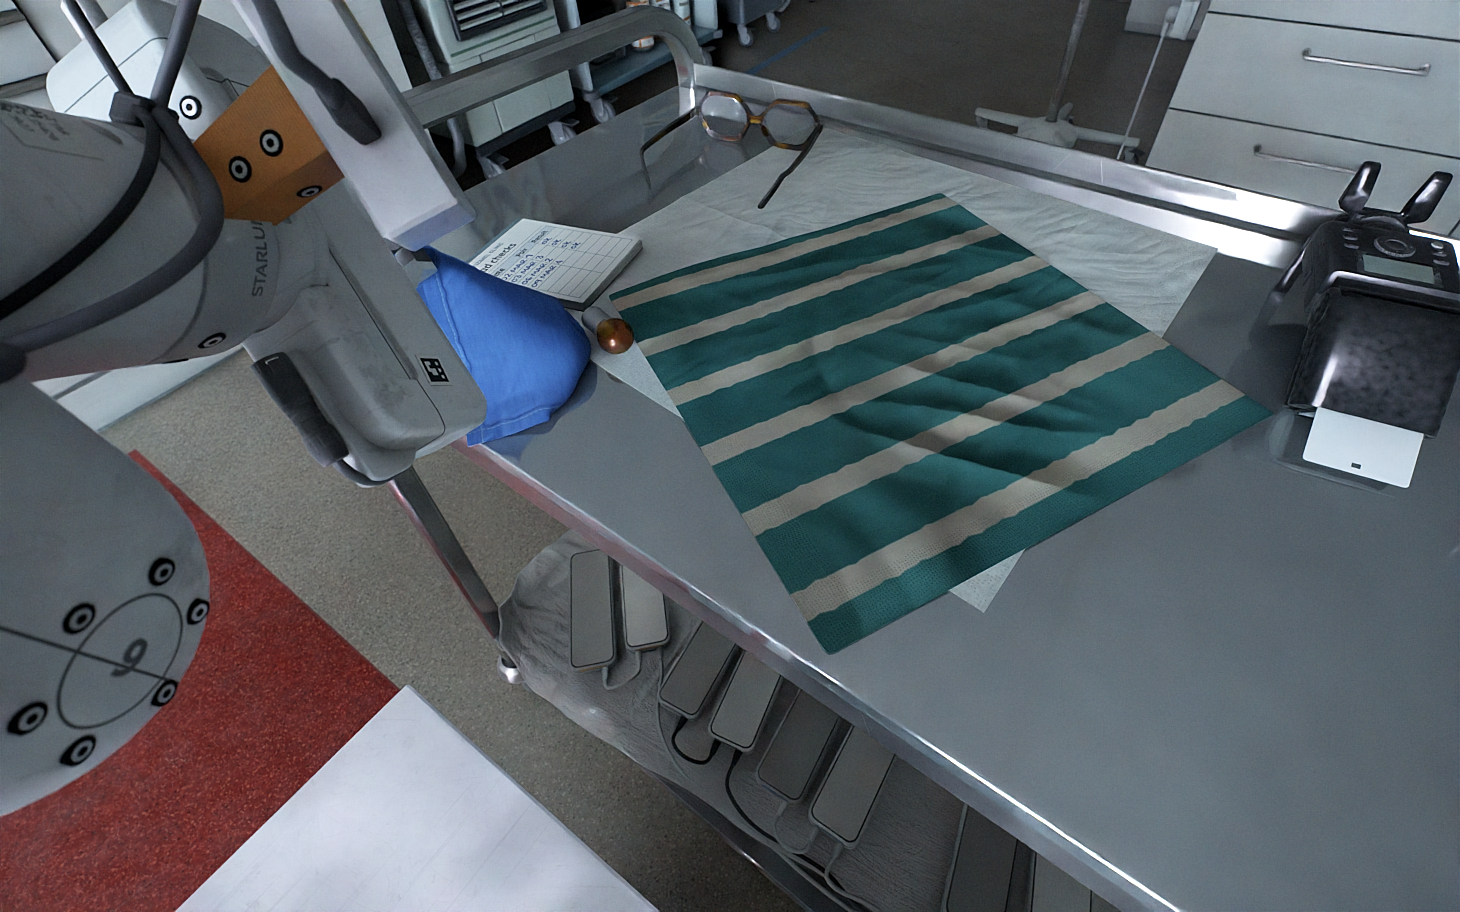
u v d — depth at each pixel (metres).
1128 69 2.718
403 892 0.300
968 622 0.296
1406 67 1.343
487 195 0.589
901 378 0.405
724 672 0.800
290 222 0.256
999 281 0.472
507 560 1.175
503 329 0.390
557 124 2.259
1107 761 0.255
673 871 0.846
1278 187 1.580
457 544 0.735
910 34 3.108
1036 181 0.577
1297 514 0.331
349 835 0.316
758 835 0.684
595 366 0.425
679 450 0.373
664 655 0.825
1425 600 0.297
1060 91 2.016
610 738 0.760
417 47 1.740
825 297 0.465
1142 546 0.321
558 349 0.401
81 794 0.930
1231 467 0.353
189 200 0.199
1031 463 0.356
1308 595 0.300
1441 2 1.265
